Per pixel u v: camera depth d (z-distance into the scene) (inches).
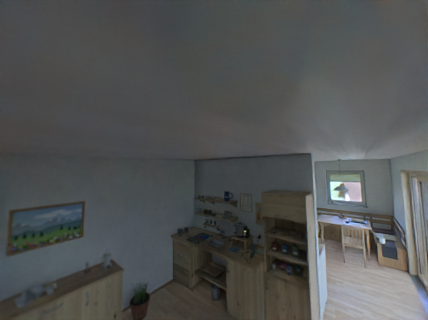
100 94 18.15
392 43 7.35
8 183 73.62
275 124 31.82
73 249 88.85
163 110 23.36
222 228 134.13
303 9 5.84
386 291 119.01
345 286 124.58
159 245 126.41
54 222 83.52
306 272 86.10
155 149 68.74
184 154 94.32
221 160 137.97
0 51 11.55
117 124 30.19
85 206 93.75
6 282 71.71
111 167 104.74
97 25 9.50
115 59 12.44
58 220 84.66
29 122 28.15
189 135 41.06
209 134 40.21
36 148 60.42
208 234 133.63
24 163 77.48
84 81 15.45
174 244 132.88
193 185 155.72
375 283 127.30
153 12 8.76
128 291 108.18
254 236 116.95
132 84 16.12
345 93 9.84
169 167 136.98
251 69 7.54
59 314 71.30
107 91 17.48
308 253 82.10
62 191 86.85
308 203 87.04
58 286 78.25
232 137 44.56
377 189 192.66
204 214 133.34
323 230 207.73
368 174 198.03
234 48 7.08
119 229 106.21
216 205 138.98
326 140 51.95
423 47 11.66
